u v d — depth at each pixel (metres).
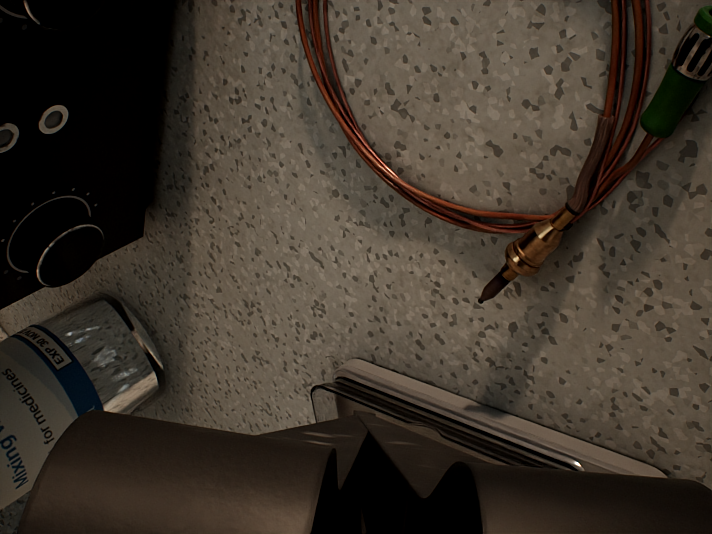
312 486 0.055
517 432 0.243
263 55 0.253
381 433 0.107
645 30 0.171
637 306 0.204
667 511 0.056
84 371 0.368
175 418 0.424
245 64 0.261
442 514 0.064
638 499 0.057
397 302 0.264
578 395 0.230
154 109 0.307
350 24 0.224
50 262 0.280
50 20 0.212
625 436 0.226
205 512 0.053
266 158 0.275
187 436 0.058
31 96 0.243
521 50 0.193
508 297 0.231
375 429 0.110
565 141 0.196
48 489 0.053
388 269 0.260
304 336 0.309
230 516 0.053
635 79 0.175
